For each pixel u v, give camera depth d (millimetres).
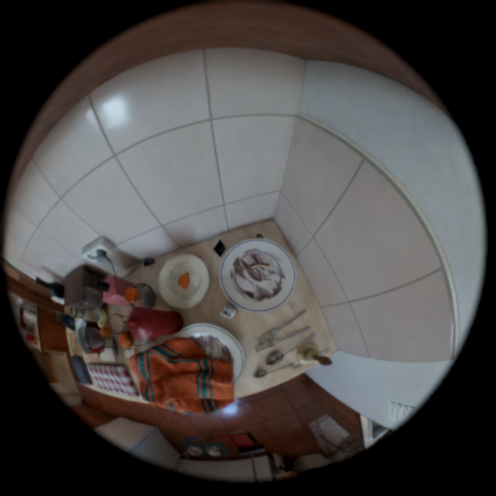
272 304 391
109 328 347
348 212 227
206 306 430
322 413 550
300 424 510
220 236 559
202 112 186
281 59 111
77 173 136
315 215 330
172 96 137
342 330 311
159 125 173
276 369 318
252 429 526
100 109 82
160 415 518
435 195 58
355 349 251
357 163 166
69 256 259
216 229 518
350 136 157
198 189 341
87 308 329
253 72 136
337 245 284
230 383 251
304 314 412
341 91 112
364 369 206
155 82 101
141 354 250
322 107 170
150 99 124
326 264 342
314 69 115
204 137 232
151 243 434
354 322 260
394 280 149
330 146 202
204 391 240
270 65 124
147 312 249
